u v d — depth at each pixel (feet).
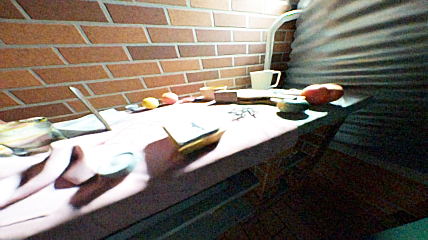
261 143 0.671
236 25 2.026
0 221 0.381
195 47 1.927
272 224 2.024
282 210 2.205
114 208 0.428
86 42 1.411
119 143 0.818
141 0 1.430
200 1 1.667
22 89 1.382
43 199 0.449
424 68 1.105
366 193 1.799
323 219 2.010
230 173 0.648
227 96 1.555
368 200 1.812
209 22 1.838
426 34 1.030
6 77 1.293
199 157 0.578
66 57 1.403
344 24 1.341
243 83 2.705
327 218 2.016
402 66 1.164
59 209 0.400
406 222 1.856
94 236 0.439
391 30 1.116
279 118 0.926
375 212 1.794
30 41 1.245
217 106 1.488
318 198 2.329
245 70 2.554
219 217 2.088
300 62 1.983
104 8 1.342
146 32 1.590
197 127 0.785
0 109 1.386
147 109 1.796
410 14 1.037
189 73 2.090
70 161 0.598
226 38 2.062
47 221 0.374
